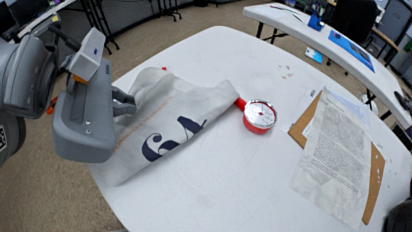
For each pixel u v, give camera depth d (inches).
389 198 5.42
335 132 9.67
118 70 52.64
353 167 7.77
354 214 5.74
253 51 16.05
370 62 19.55
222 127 10.28
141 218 6.78
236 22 79.58
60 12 37.69
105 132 5.29
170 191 7.83
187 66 14.16
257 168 8.60
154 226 6.58
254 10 27.23
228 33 18.73
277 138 9.75
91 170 8.16
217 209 7.27
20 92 2.12
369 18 26.12
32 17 24.76
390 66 82.10
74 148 4.05
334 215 6.15
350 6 31.33
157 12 86.47
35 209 19.72
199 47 16.30
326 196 7.01
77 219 22.16
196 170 8.59
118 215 6.73
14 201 17.73
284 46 64.39
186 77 13.21
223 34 18.49
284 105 11.44
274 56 15.68
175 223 6.77
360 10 27.95
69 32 48.35
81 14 47.96
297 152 9.08
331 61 61.20
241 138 9.80
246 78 13.20
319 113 10.80
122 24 72.41
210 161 8.92
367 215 5.31
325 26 28.20
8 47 1.98
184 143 9.60
